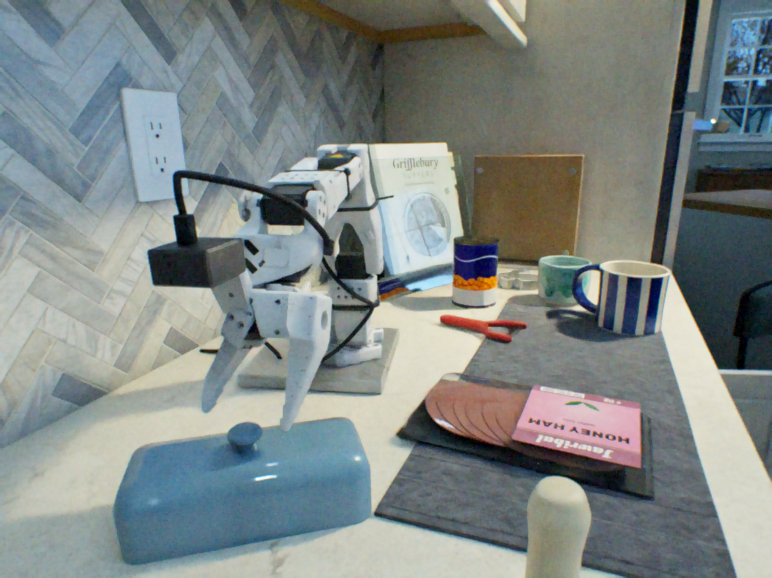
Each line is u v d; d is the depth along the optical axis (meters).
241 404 0.538
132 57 0.550
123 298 0.570
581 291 0.789
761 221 1.852
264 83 0.765
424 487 0.398
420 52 1.121
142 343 0.601
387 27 1.088
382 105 1.174
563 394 0.497
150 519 0.326
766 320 1.413
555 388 0.509
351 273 0.565
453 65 1.102
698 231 2.104
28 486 0.412
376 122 1.151
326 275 1.003
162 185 0.599
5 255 0.450
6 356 0.459
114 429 0.494
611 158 1.033
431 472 0.416
